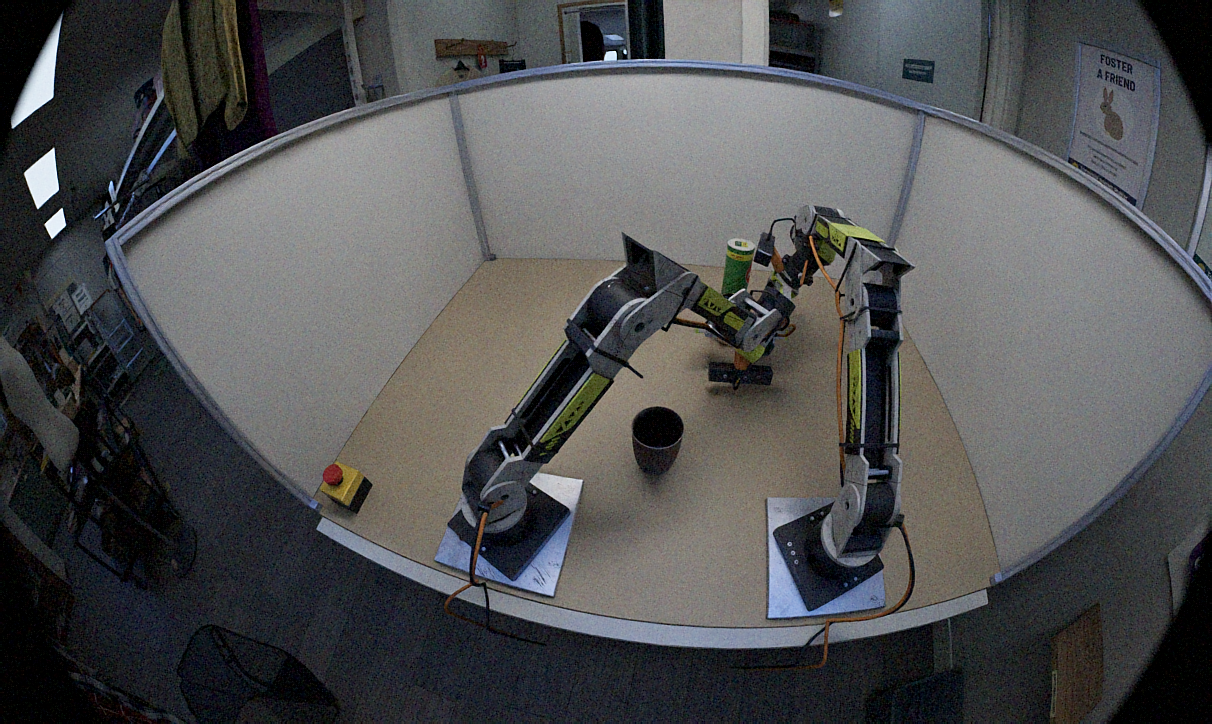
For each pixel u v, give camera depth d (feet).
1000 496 1.208
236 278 1.233
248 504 3.985
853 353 1.325
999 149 1.219
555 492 1.818
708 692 2.505
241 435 1.240
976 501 1.374
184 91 1.061
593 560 1.564
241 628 2.324
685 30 2.319
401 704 2.265
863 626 1.099
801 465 1.849
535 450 1.277
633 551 1.589
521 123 2.929
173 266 0.840
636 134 2.851
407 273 2.705
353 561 3.621
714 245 3.406
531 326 2.976
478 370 2.615
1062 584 0.814
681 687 2.590
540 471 1.965
